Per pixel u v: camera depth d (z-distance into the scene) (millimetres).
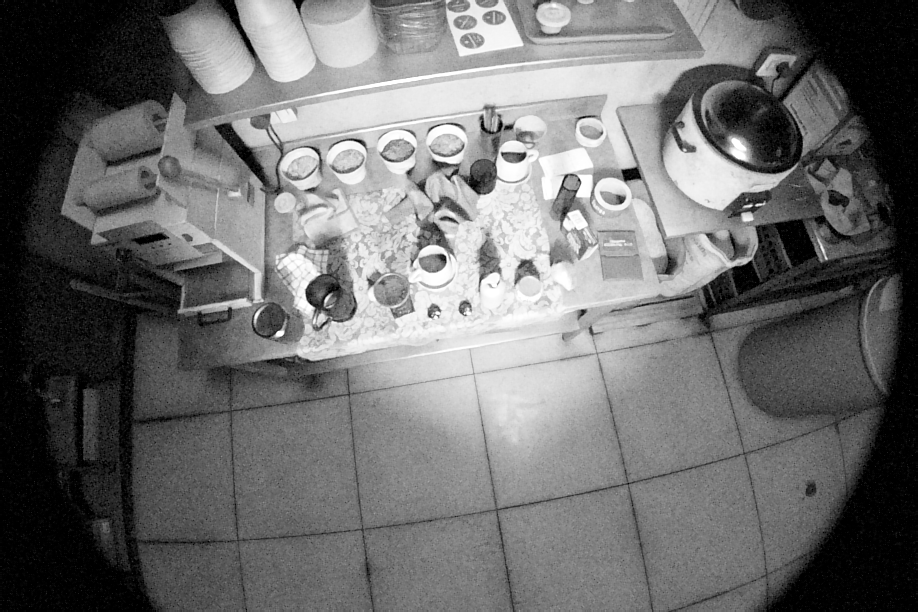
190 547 1602
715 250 1305
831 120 987
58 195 1069
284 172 1109
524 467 1687
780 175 870
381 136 1147
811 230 1140
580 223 991
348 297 954
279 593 1544
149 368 1865
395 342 1066
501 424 1745
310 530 1627
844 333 1173
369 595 1541
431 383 1809
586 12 710
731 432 1693
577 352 1833
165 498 1670
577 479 1664
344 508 1654
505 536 1603
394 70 674
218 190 871
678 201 1080
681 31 694
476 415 1760
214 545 1606
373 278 1055
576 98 1126
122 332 1813
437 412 1769
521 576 1550
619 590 1514
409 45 659
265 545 1608
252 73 689
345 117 1067
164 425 1776
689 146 950
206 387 1830
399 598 1535
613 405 1754
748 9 824
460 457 1708
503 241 1078
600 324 1777
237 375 1845
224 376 1845
